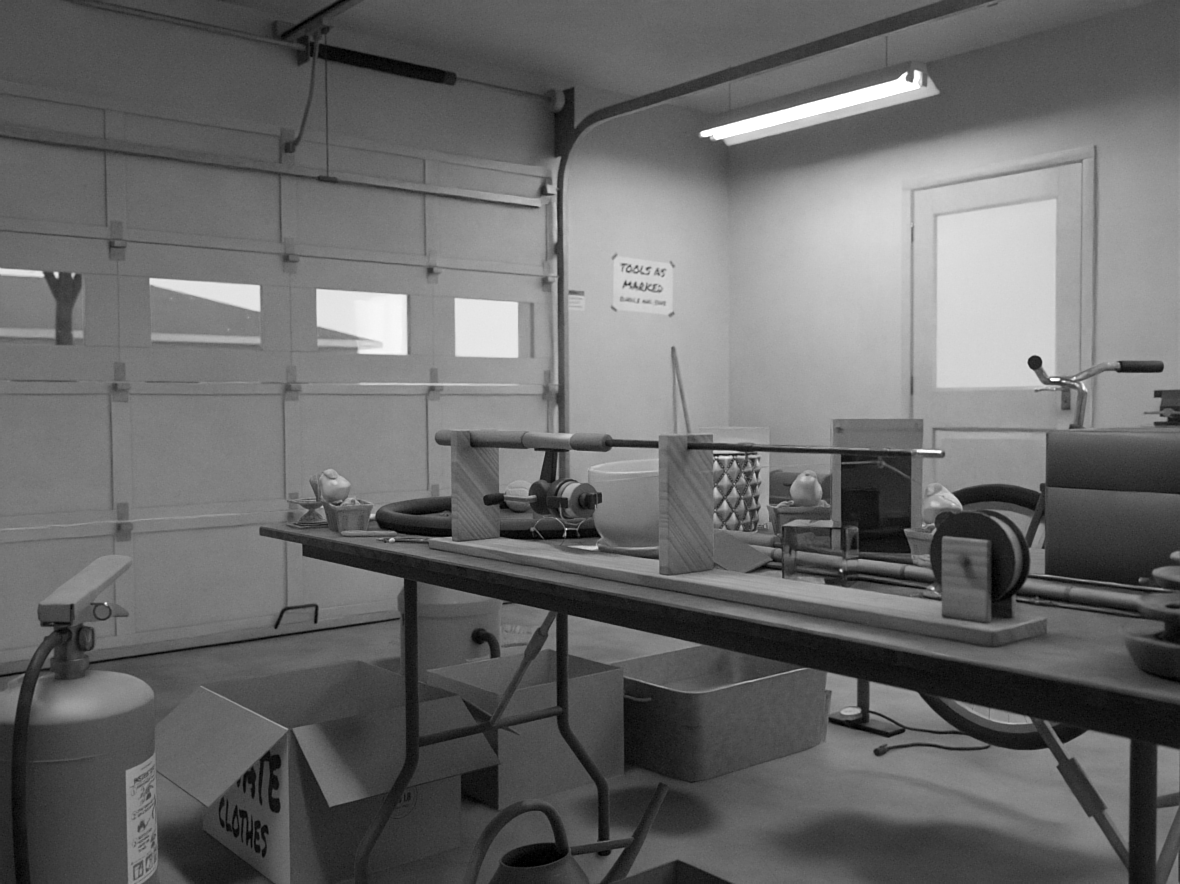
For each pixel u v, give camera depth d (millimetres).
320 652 4451
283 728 2229
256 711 2653
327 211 4834
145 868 1440
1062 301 4960
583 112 5770
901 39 5092
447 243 5222
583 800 2766
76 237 4186
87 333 4218
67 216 4170
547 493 1596
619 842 2037
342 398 4900
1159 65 4614
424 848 2423
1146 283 4679
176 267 4423
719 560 1497
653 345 6119
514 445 1674
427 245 5146
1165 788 2824
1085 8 4706
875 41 5118
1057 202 4968
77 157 4187
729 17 4787
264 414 4675
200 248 4481
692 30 4950
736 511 1848
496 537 1793
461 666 3005
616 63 5422
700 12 4724
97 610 1482
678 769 2902
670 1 4592
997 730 2788
